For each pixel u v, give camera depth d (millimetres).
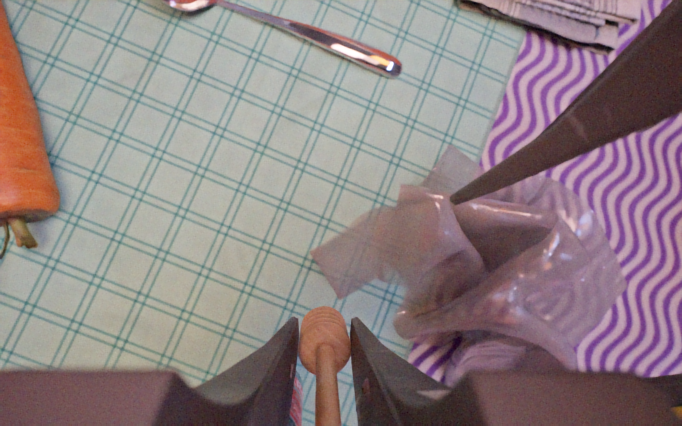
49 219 310
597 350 346
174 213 320
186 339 311
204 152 328
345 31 352
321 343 135
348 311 326
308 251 328
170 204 321
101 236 313
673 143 375
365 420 105
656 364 350
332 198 335
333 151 339
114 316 308
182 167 325
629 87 57
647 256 360
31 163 274
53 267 307
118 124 323
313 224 331
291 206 331
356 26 354
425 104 352
